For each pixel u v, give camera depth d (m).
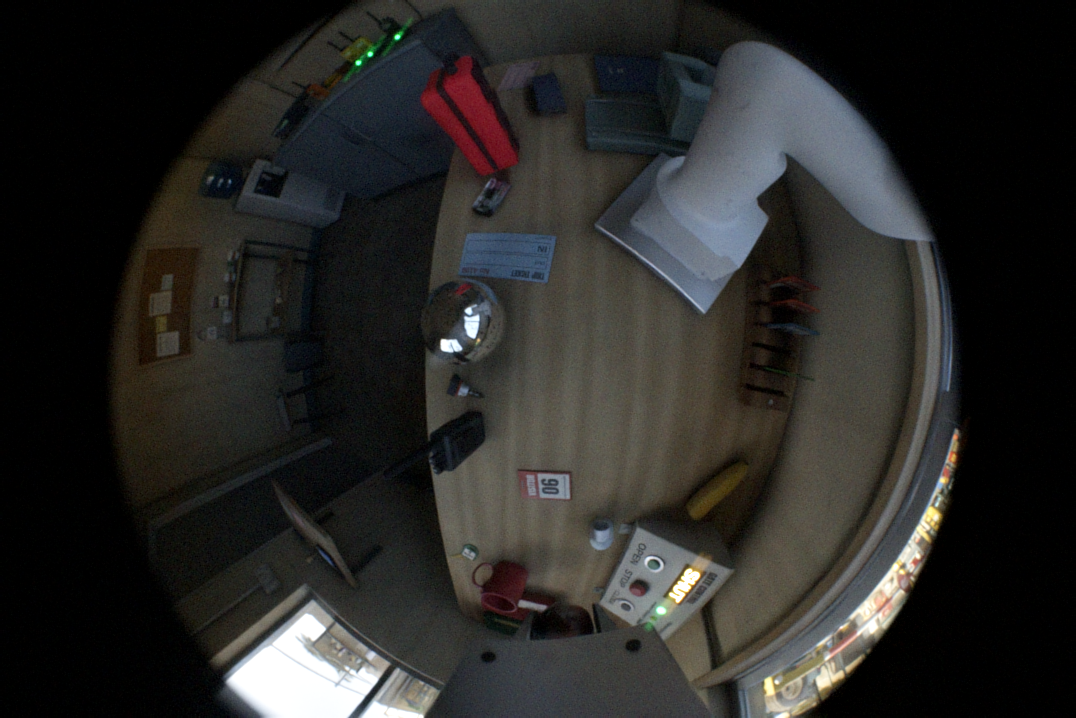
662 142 0.206
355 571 0.635
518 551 0.440
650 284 0.292
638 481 0.348
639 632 0.058
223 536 0.366
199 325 0.489
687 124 0.144
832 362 0.164
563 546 0.409
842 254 0.106
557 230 0.308
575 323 0.329
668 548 0.293
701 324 0.283
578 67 0.196
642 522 0.346
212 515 0.399
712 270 0.230
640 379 0.321
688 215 0.183
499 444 0.396
